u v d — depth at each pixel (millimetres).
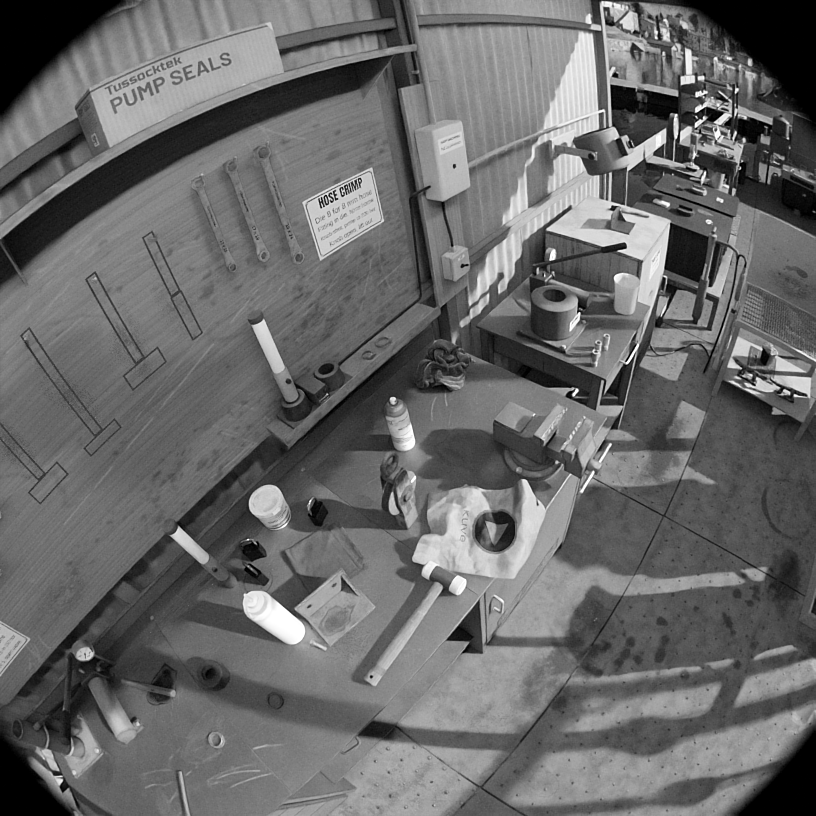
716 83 3238
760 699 1232
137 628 1079
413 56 991
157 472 988
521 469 1212
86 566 893
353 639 1006
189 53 484
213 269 892
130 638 1058
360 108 952
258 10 675
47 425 715
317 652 995
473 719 1551
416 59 1015
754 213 3965
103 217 644
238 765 807
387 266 1300
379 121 1016
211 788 761
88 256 657
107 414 827
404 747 1513
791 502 1787
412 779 1412
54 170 565
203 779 778
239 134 771
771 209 4057
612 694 1490
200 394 1005
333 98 882
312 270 1104
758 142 7022
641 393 2481
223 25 639
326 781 1246
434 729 1549
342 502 1271
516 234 1946
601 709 1460
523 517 1099
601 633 1679
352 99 921
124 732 802
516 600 1670
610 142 1585
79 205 593
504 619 1674
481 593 1033
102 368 779
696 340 2689
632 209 2043
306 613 1030
